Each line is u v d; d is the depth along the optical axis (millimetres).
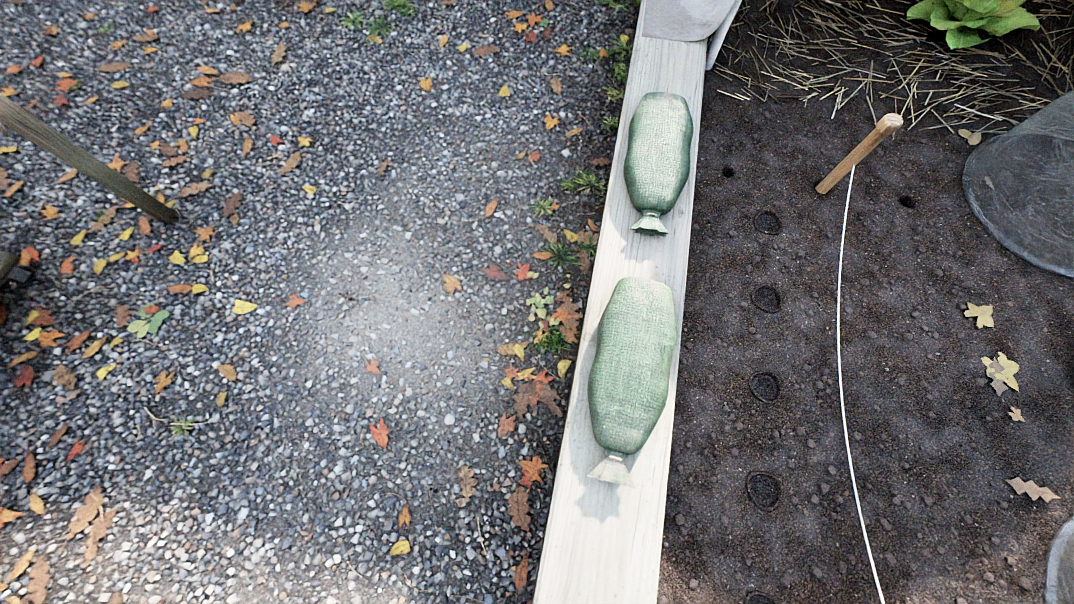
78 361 1157
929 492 640
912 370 702
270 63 1570
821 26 1002
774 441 667
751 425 678
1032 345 715
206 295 1229
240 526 1007
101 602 957
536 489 1024
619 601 518
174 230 1308
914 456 657
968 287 757
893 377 698
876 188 833
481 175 1365
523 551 973
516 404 1090
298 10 1660
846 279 767
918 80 932
